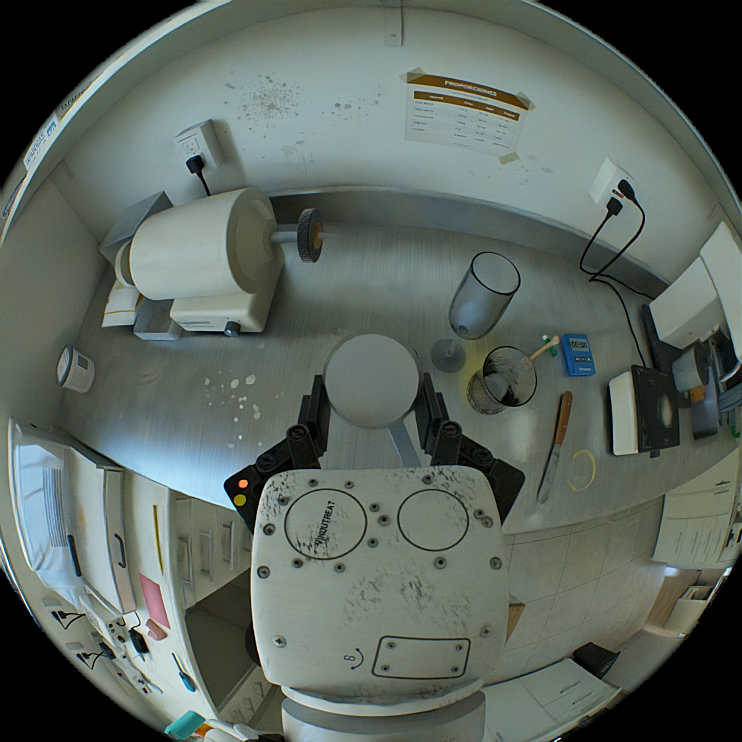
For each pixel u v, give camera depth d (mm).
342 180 460
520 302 469
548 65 105
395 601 68
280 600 68
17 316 213
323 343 453
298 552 83
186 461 399
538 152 302
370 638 57
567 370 426
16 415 226
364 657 51
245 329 436
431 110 283
